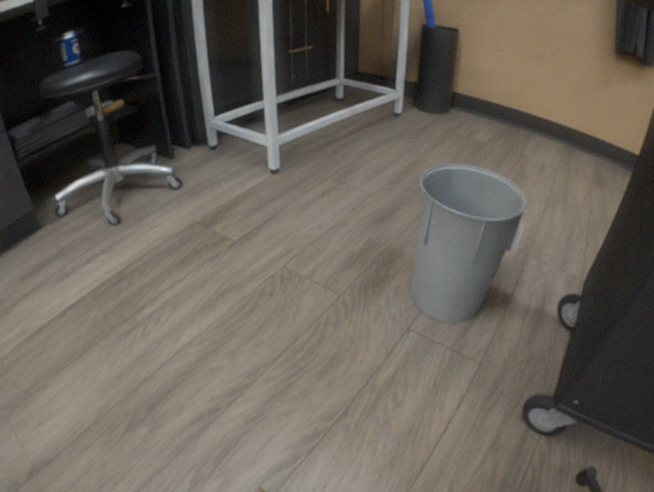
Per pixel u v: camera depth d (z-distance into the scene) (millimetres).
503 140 1734
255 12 1488
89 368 746
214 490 569
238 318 876
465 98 2006
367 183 1352
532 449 608
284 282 968
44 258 1040
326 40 1941
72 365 748
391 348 811
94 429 635
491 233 682
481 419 670
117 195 1322
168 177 1289
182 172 1440
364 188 1325
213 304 908
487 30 1703
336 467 610
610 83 1446
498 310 888
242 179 1380
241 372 763
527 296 922
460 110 2056
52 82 889
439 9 1785
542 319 859
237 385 739
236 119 1700
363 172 1416
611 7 1224
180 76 1409
